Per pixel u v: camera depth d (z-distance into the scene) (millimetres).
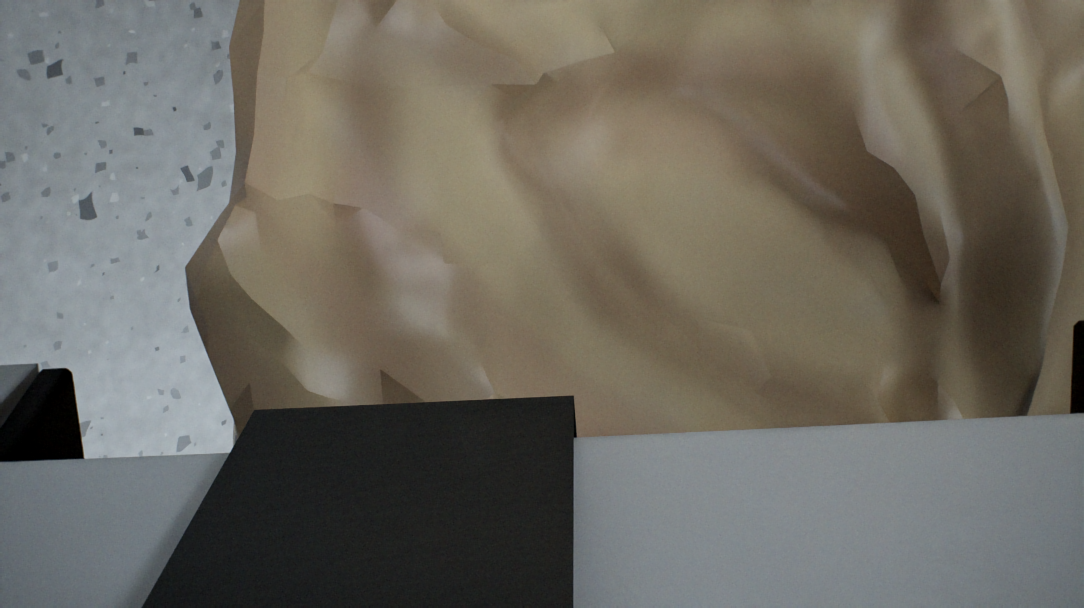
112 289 220
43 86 206
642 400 89
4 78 203
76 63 207
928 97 103
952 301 106
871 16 96
